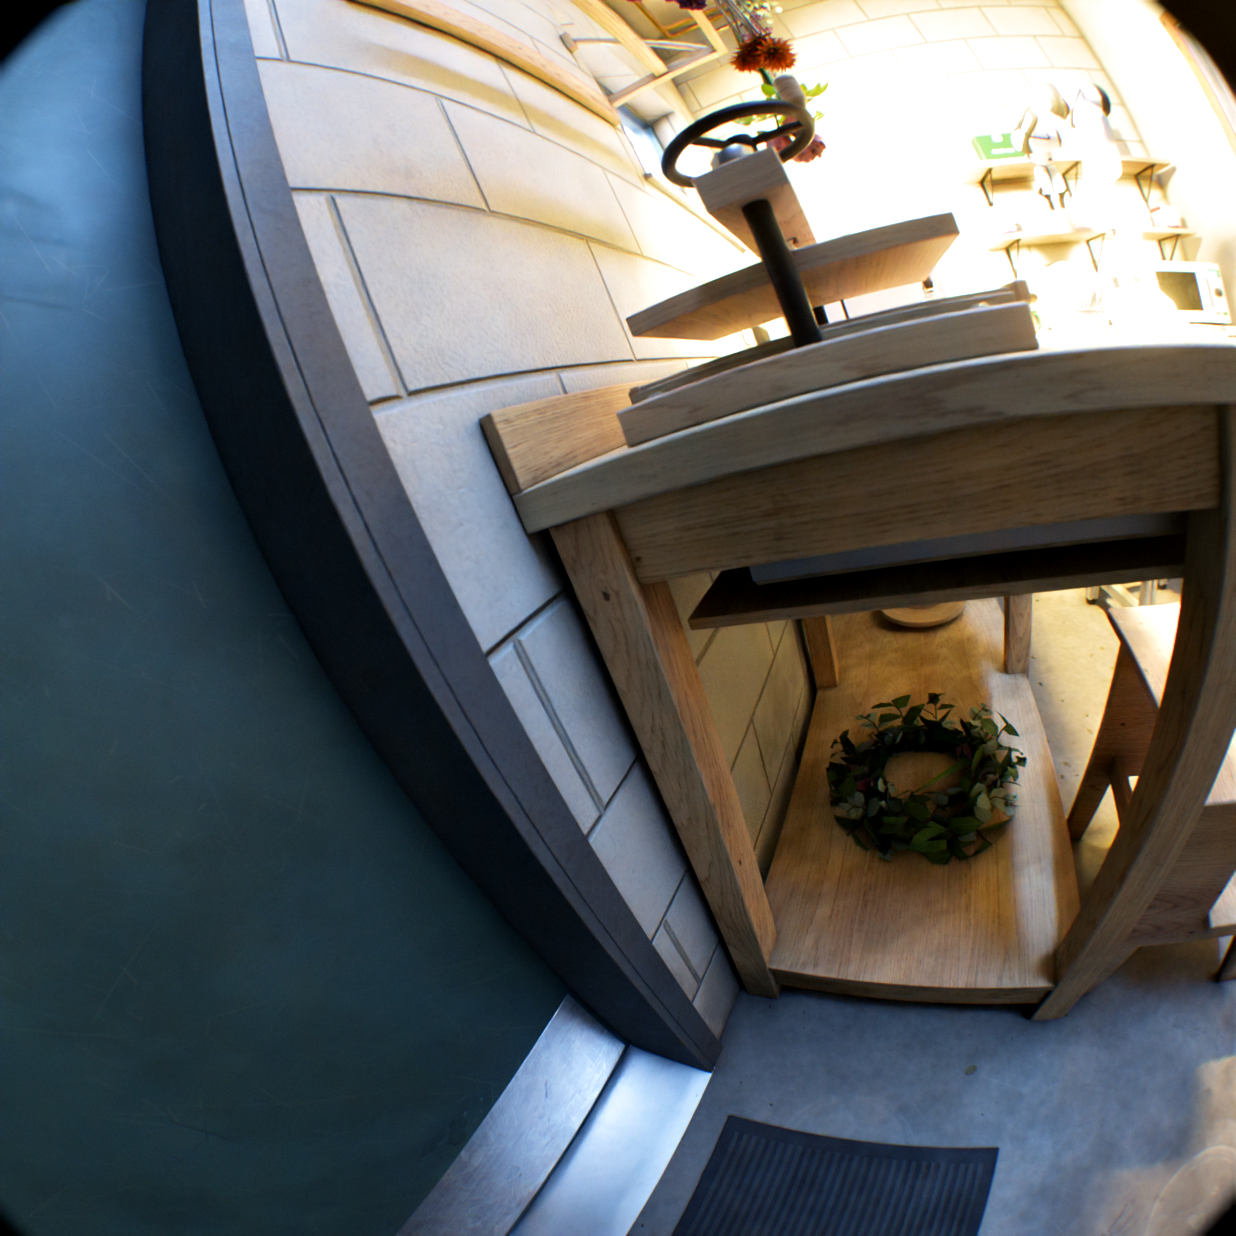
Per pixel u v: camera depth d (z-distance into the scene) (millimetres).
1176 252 608
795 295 245
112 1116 116
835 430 244
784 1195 368
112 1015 164
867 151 1209
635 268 631
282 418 234
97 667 221
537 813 365
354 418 259
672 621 436
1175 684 211
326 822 367
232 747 308
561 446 419
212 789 288
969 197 1113
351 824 387
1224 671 155
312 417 235
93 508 217
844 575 404
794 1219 325
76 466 201
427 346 318
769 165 194
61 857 173
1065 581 257
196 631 291
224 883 280
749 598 439
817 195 1446
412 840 437
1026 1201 175
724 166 205
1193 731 185
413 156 289
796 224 272
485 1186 387
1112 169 336
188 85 105
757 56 265
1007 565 303
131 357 224
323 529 268
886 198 1309
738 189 211
